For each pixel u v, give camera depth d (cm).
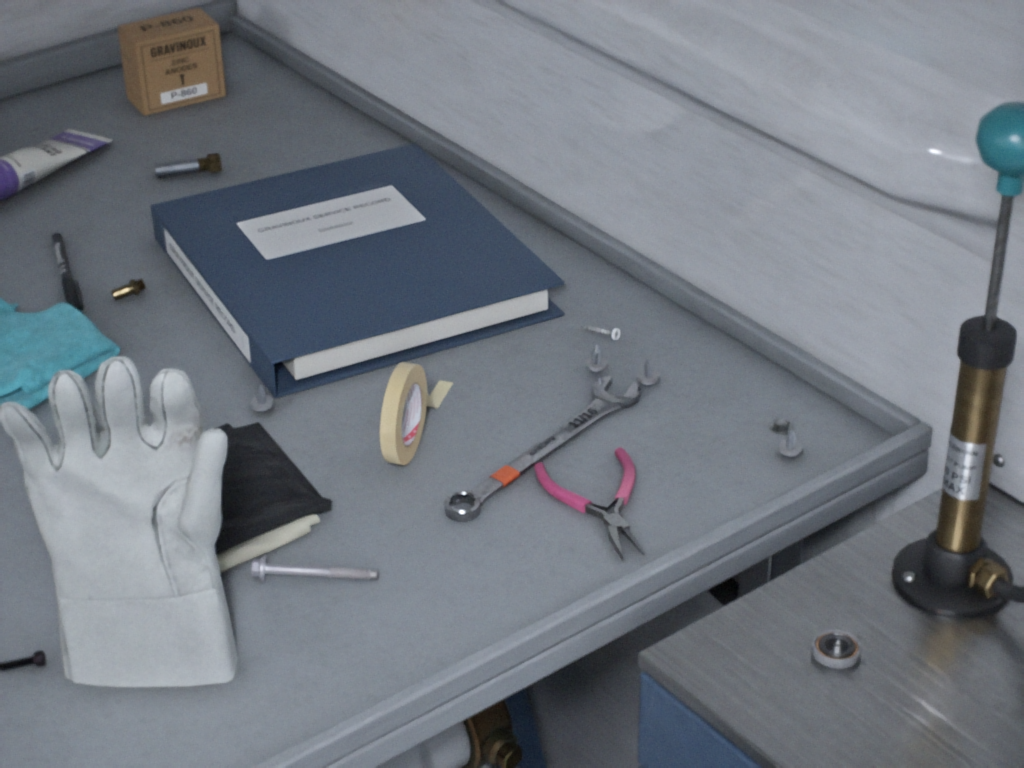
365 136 190.5
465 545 136.3
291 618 130.1
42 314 162.2
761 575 153.5
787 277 151.6
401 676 125.1
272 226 168.5
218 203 172.2
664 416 149.1
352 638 128.3
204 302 164.0
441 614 130.2
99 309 164.1
